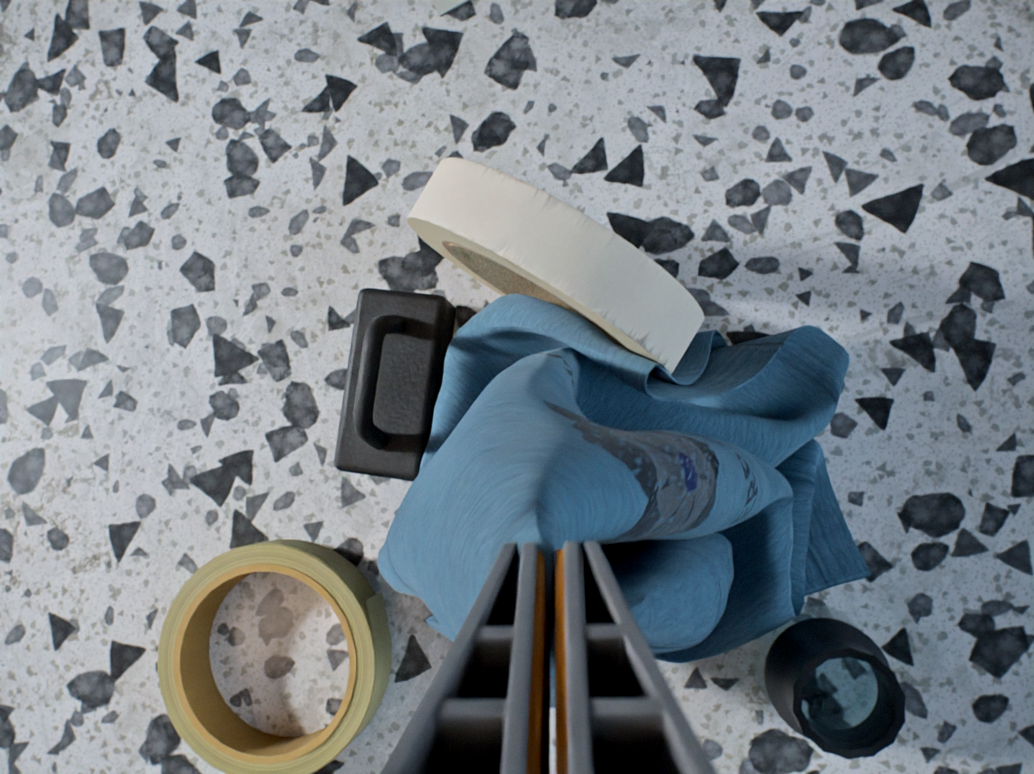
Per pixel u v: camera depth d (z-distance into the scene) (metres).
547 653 0.085
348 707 0.324
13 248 0.395
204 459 0.369
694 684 0.325
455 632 0.171
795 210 0.335
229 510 0.364
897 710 0.261
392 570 0.264
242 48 0.384
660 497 0.158
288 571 0.332
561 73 0.357
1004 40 0.328
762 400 0.328
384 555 0.281
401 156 0.366
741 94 0.343
